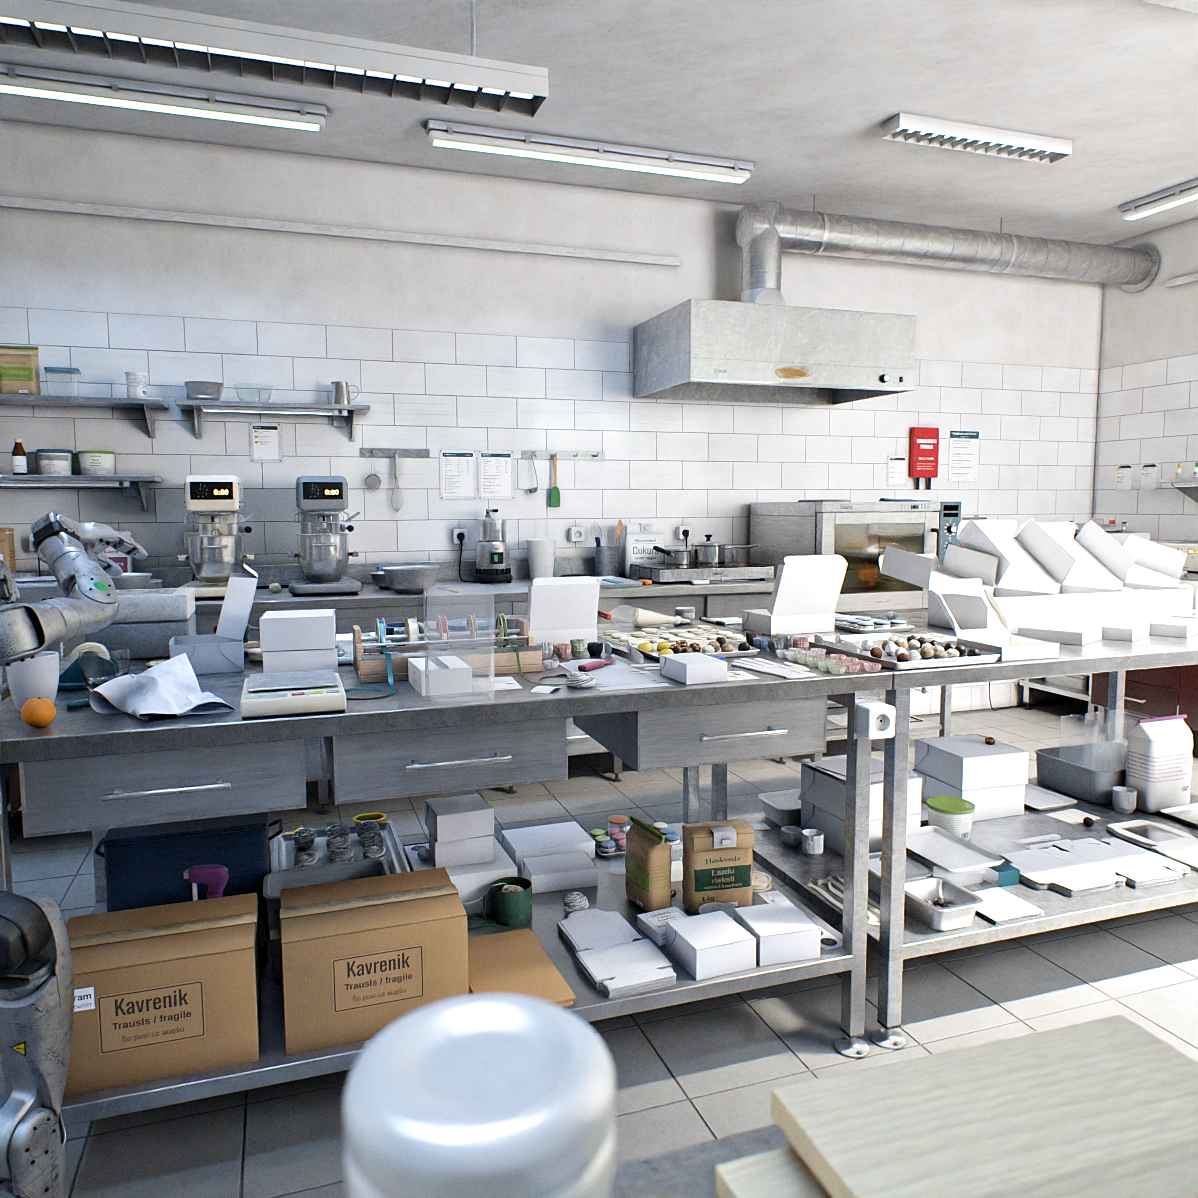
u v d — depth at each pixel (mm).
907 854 2554
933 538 4507
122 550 1688
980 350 5426
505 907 2248
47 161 3805
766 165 4280
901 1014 2288
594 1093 264
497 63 1930
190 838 2185
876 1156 461
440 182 4329
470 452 4480
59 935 1354
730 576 4349
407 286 4321
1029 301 5512
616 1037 2194
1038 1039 561
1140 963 2536
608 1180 269
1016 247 5011
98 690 1621
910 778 2723
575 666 2116
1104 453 5710
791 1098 506
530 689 1861
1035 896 2411
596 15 2959
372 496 4349
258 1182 1729
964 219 5110
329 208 4179
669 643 2331
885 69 3336
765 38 3110
